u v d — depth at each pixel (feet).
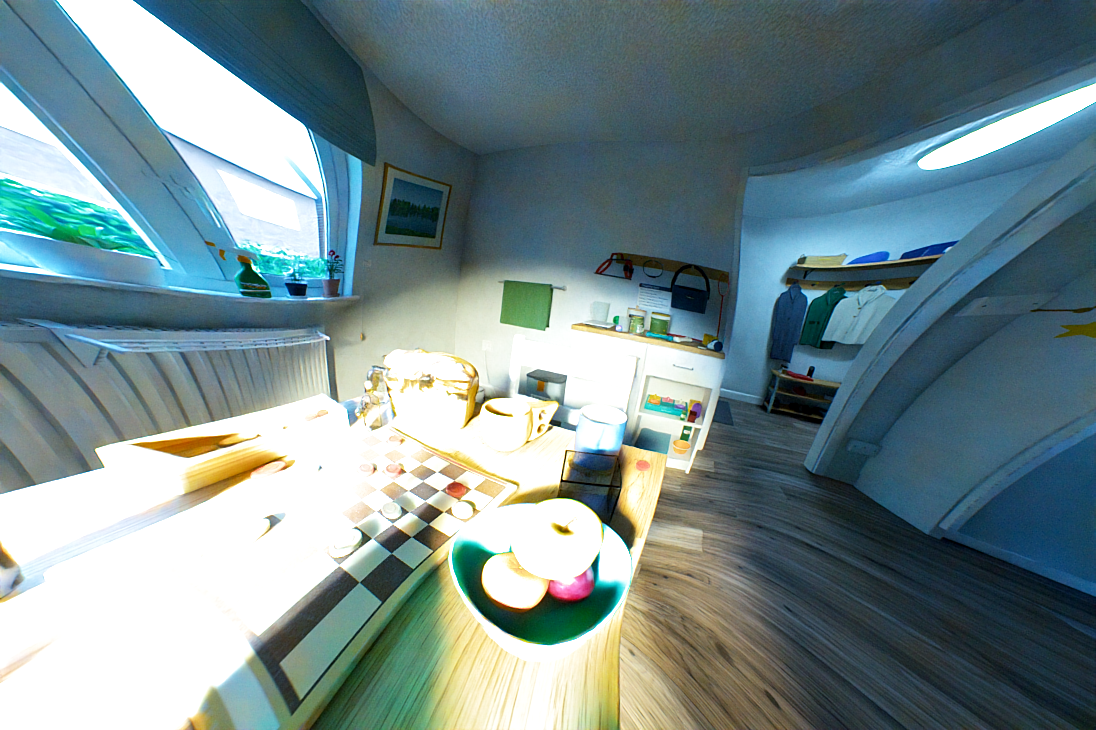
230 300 3.619
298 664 0.637
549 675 0.633
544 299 7.422
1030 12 4.248
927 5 3.970
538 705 0.603
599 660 0.664
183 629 0.722
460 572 0.735
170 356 3.279
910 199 7.799
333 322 5.161
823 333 8.664
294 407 1.542
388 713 0.597
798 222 8.527
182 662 0.680
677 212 5.982
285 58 3.858
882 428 5.067
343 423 1.618
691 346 5.286
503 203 7.700
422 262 7.234
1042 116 5.710
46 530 1.035
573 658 0.661
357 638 0.651
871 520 4.551
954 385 4.594
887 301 7.946
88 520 1.043
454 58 4.183
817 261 8.040
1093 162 4.237
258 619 0.705
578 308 7.457
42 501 1.137
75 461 3.221
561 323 7.711
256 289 3.853
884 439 5.064
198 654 0.683
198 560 0.817
